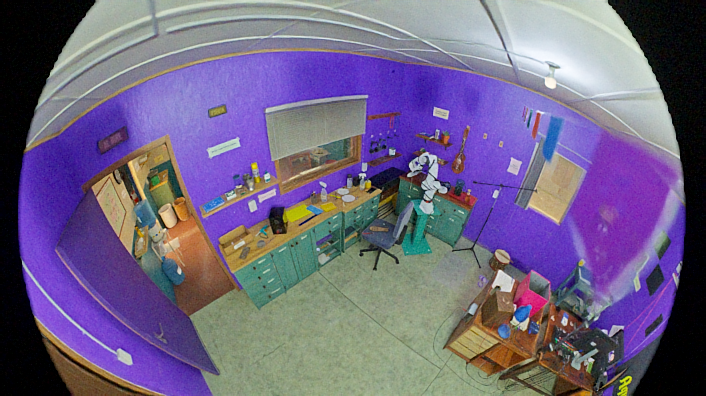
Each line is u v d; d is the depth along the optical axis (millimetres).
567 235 1780
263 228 2032
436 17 517
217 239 1849
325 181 2652
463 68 1933
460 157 2631
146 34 225
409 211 2306
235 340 1807
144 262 1581
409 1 413
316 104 1952
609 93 252
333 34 1014
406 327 2068
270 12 488
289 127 1873
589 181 139
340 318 2171
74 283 310
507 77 1456
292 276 2326
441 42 930
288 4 427
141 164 2468
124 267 879
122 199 1449
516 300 1372
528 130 1788
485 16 357
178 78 915
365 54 1997
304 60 1603
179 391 784
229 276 2142
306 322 2108
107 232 777
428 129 2900
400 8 494
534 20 220
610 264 67
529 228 2269
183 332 1363
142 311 843
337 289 2494
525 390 1123
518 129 1890
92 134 512
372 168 3256
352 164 2854
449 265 2773
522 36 373
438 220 3017
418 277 2630
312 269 2557
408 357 1776
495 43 598
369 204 2826
